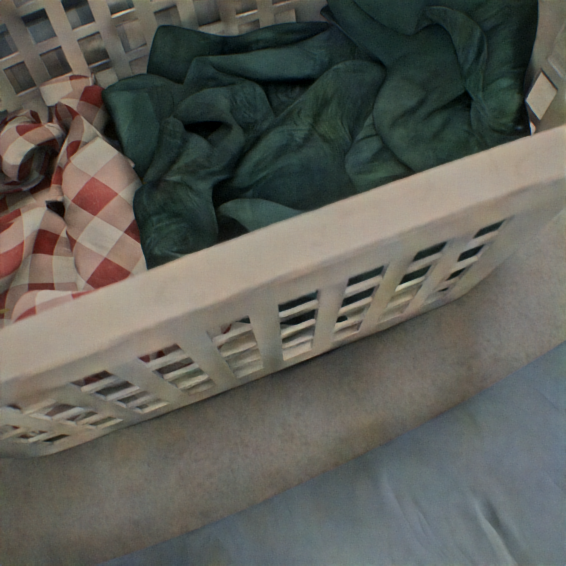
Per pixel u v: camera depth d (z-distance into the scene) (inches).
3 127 16.64
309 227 6.88
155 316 6.52
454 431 12.35
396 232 6.80
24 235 15.53
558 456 11.05
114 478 15.38
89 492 15.24
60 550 14.60
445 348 16.74
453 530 10.37
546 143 7.25
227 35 19.24
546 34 13.07
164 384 12.55
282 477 15.43
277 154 15.33
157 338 6.76
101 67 18.41
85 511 15.00
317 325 12.82
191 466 15.53
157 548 12.23
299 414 16.16
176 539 12.46
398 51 15.43
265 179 15.50
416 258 14.98
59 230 15.71
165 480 15.35
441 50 14.60
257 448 15.77
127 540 14.65
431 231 7.01
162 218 15.60
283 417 16.15
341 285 10.41
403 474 11.69
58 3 15.95
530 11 13.23
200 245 14.55
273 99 18.17
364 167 14.83
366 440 15.77
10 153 16.08
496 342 16.67
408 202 6.96
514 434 11.68
